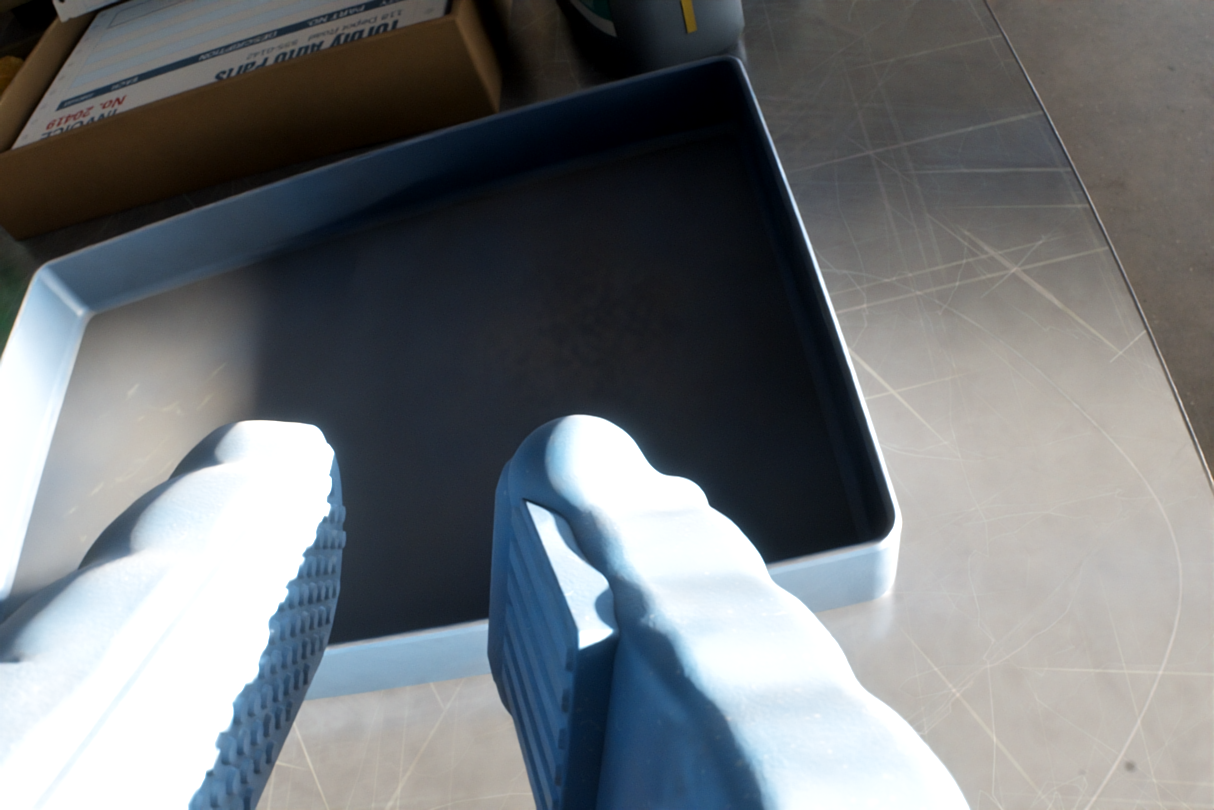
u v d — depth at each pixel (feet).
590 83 1.183
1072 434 0.730
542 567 0.323
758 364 0.841
